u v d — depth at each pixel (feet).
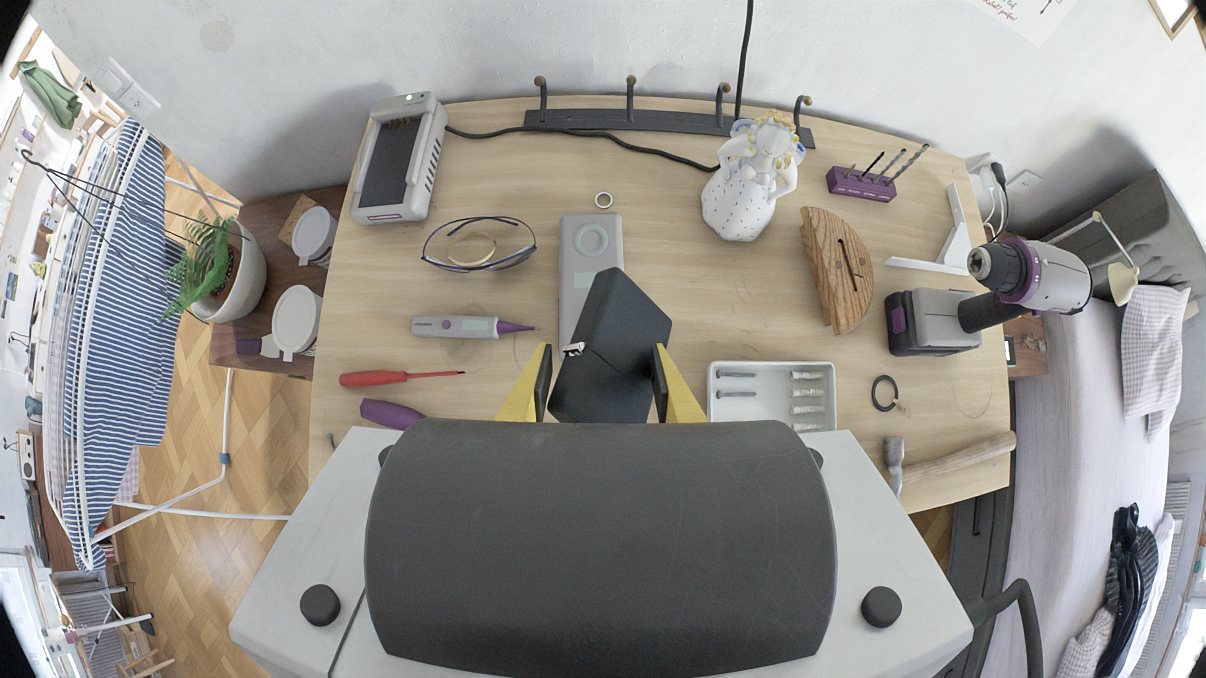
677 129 1.623
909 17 1.049
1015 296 0.770
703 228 1.549
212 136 1.551
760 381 1.424
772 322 1.477
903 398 1.416
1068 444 2.042
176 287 2.150
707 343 1.461
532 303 1.489
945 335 1.250
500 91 1.738
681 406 0.379
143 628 2.693
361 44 1.310
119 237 1.379
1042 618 1.738
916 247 1.549
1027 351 2.281
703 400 1.421
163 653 2.779
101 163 1.355
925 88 1.386
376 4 1.129
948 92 1.352
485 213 1.561
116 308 1.413
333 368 1.437
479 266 1.442
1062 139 1.424
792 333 1.469
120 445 1.373
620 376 0.470
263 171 2.050
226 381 3.942
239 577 3.405
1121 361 2.034
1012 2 0.714
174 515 3.490
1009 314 1.012
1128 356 1.863
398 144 1.474
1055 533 1.961
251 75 1.253
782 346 1.459
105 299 1.291
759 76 1.583
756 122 1.082
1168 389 1.421
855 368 1.442
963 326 1.242
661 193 1.577
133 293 1.589
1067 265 0.684
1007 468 1.336
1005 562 2.504
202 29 0.847
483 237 1.541
